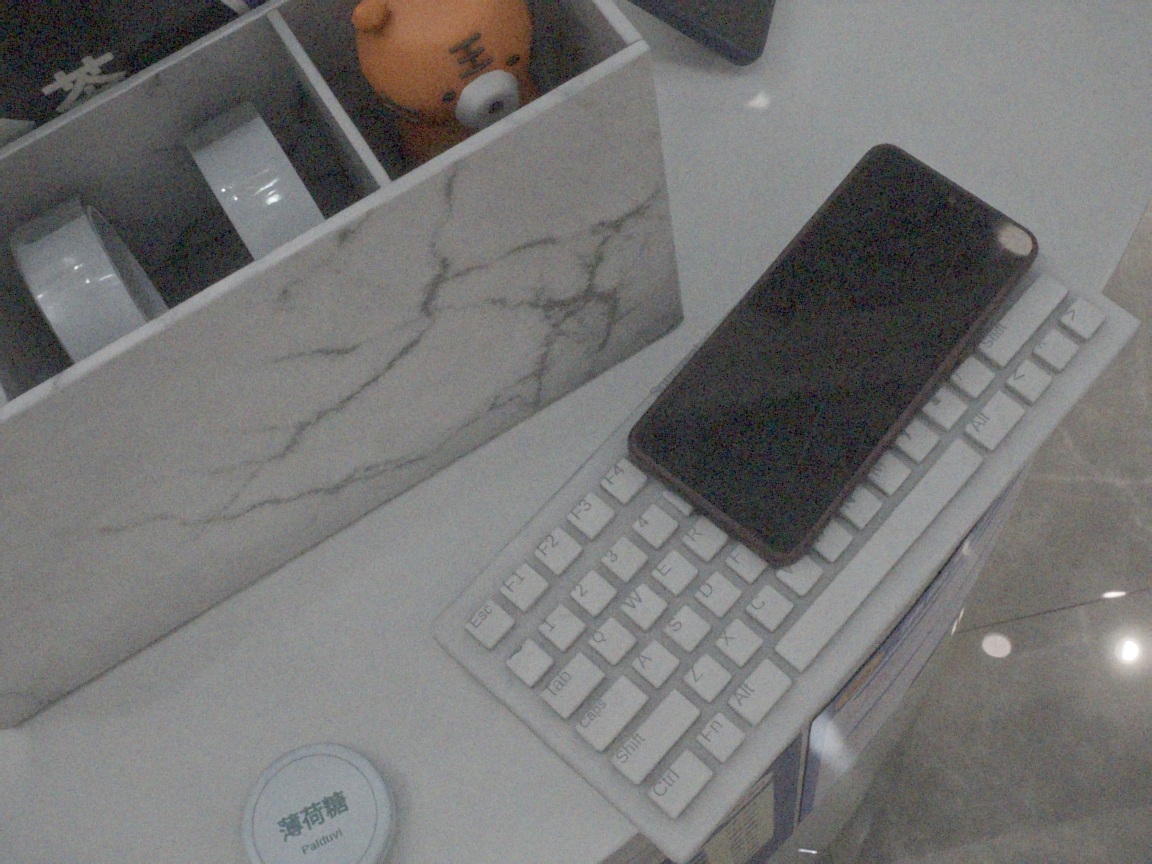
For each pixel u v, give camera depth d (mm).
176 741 507
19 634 463
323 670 511
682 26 570
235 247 502
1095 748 1329
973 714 1355
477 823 482
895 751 1350
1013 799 1319
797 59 594
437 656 508
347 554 528
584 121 406
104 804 500
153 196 471
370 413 472
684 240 565
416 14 399
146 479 431
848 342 506
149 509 445
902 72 585
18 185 435
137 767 504
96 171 448
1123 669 1355
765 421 497
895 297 511
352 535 531
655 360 545
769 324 510
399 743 496
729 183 574
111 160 448
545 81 515
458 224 413
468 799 486
